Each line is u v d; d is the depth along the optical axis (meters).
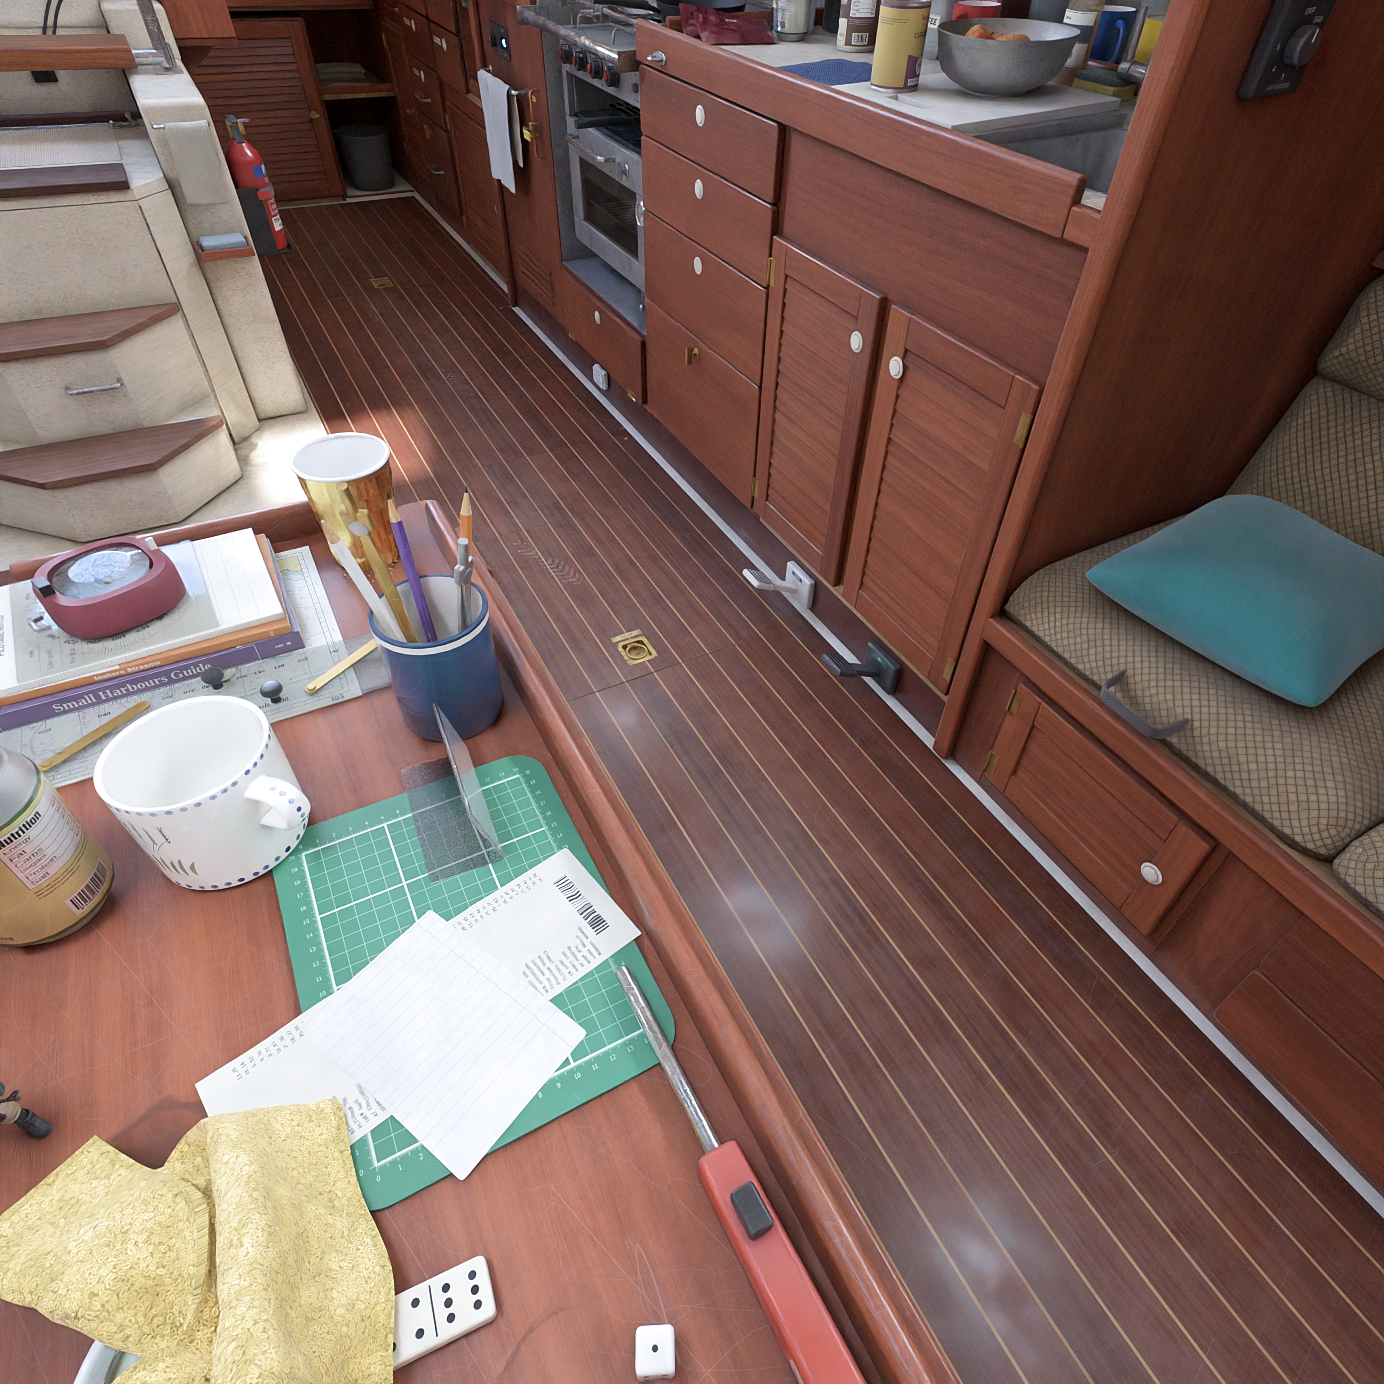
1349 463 1.300
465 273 3.316
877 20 1.670
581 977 0.490
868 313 1.397
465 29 2.808
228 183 2.100
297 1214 0.379
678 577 1.987
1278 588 1.091
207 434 2.086
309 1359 0.332
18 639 0.636
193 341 2.169
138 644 0.635
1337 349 1.278
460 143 3.147
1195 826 1.161
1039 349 1.145
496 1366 0.370
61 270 1.973
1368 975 1.003
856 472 1.580
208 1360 0.338
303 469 0.726
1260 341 1.248
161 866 0.514
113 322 1.994
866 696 1.720
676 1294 0.388
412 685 0.576
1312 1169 1.126
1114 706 1.177
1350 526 1.298
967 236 1.194
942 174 1.177
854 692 1.727
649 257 2.022
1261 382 1.316
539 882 0.533
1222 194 1.028
